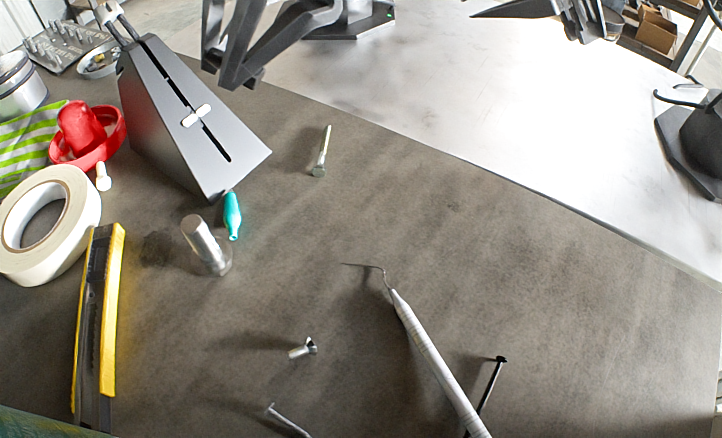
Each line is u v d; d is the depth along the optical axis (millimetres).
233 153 331
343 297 271
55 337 245
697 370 222
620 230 366
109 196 328
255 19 172
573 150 434
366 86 502
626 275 275
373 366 242
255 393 231
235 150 332
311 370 241
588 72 543
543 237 298
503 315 261
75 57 494
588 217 379
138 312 262
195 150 309
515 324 256
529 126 457
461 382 234
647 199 390
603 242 294
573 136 449
